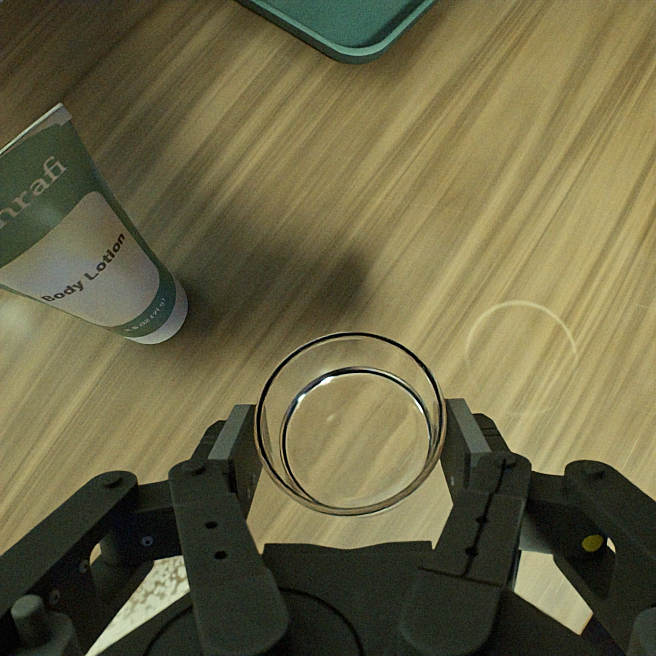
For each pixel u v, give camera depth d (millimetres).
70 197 145
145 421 245
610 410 238
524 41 284
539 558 225
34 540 95
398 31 263
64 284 167
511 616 74
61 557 91
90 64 292
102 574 113
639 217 258
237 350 251
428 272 256
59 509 106
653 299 248
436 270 256
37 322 258
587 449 234
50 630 81
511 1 291
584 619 218
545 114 273
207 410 245
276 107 279
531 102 275
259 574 76
